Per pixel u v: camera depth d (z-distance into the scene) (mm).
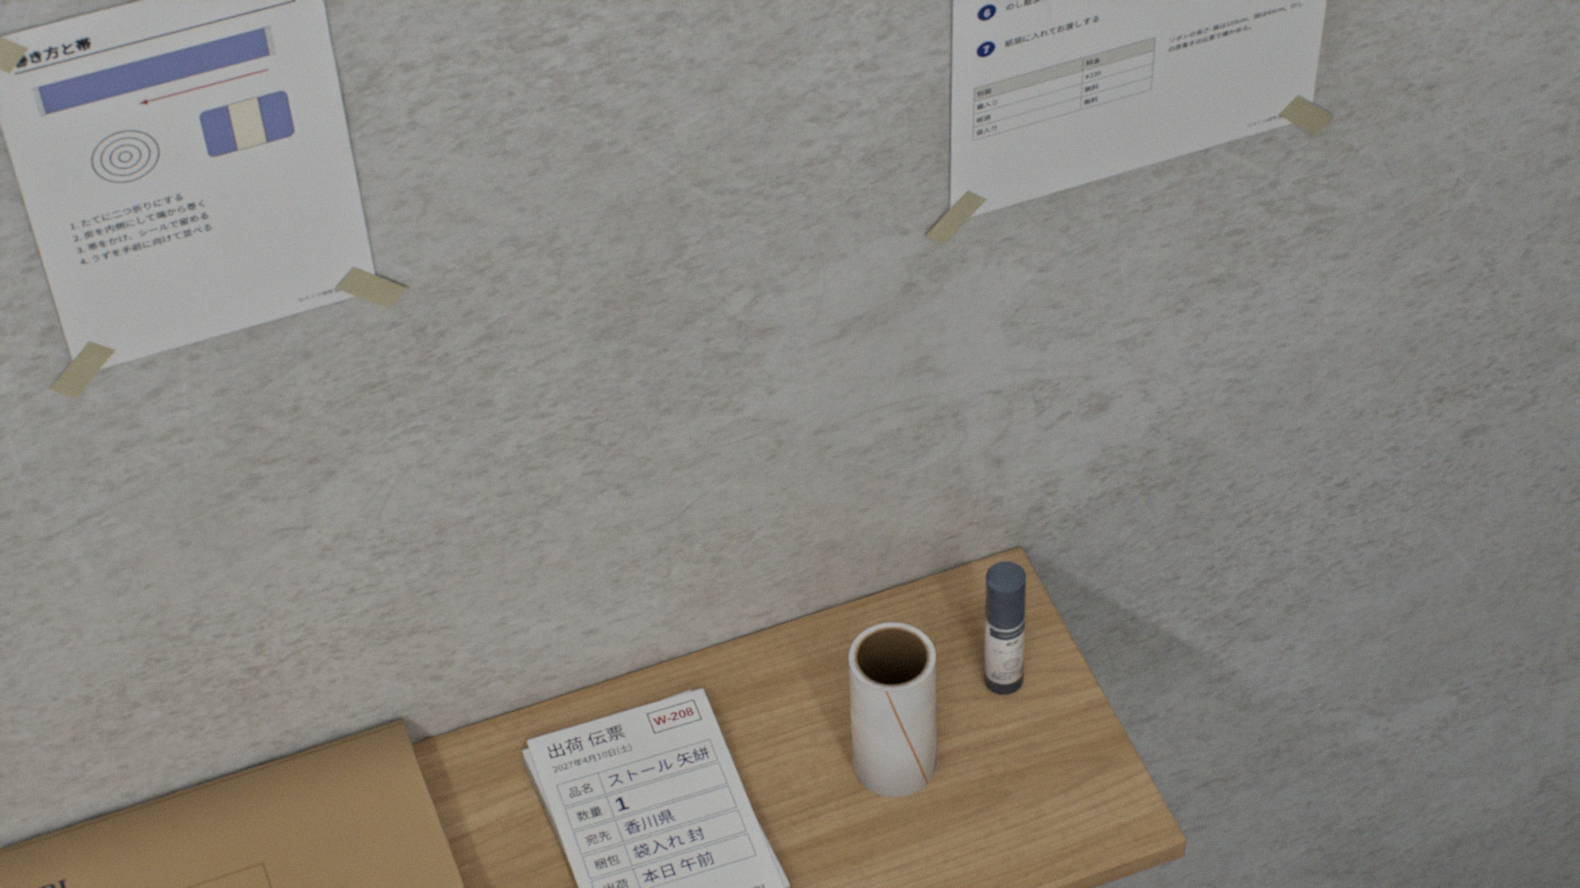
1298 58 1623
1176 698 2038
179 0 1329
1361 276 1783
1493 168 1755
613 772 1733
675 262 1564
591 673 1785
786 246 1585
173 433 1520
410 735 1764
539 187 1491
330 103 1402
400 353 1538
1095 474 1826
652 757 1739
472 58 1417
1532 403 1942
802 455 1712
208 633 1636
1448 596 2072
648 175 1512
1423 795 2260
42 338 1443
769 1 1459
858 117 1537
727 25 1460
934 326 1674
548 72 1440
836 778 1740
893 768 1709
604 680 1794
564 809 1718
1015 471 1795
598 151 1488
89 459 1511
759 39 1474
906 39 1511
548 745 1747
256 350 1500
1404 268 1792
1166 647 1990
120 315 1447
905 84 1533
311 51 1376
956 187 1597
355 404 1552
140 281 1437
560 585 1716
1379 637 2078
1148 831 1710
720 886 1681
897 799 1729
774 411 1676
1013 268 1664
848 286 1625
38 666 1606
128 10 1323
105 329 1450
